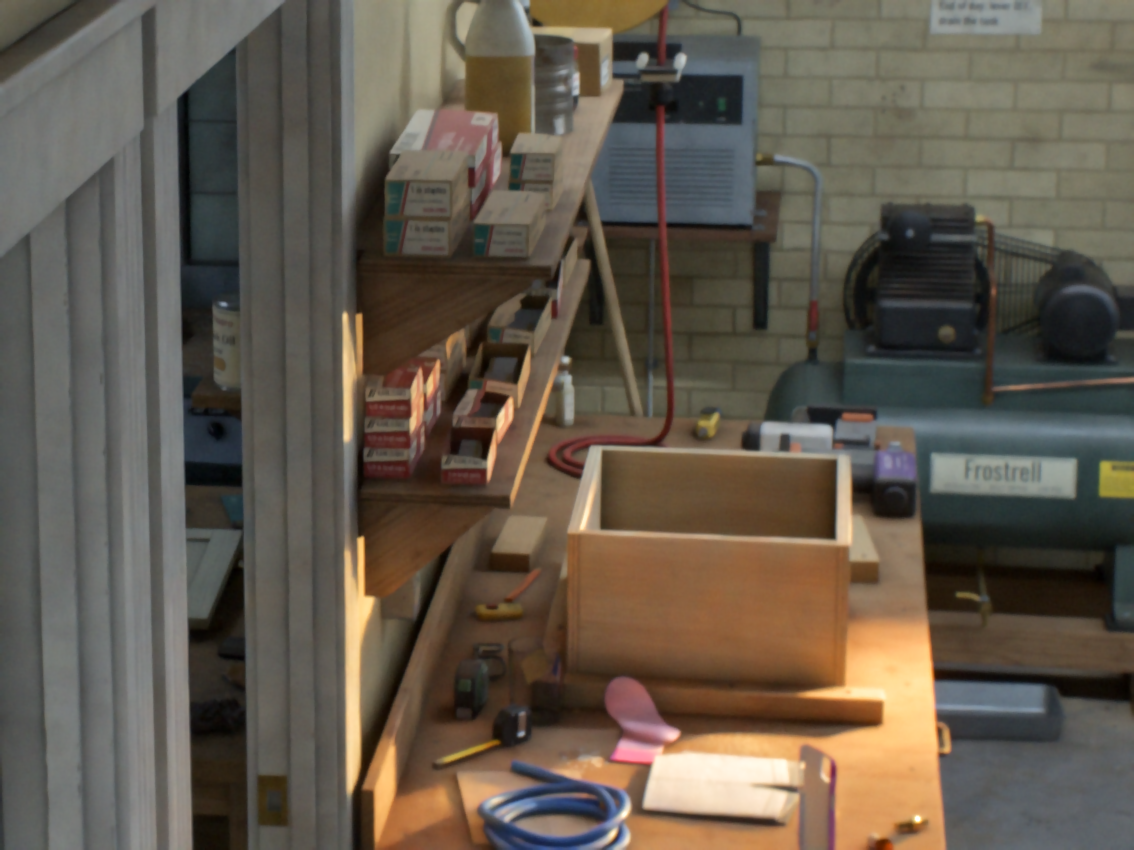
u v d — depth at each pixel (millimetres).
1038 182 7372
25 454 2790
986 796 6624
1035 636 7068
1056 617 7135
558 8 5646
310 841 4197
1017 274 7242
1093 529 7034
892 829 4264
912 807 4334
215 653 5035
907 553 5363
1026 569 7452
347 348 4057
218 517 5709
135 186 2797
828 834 4144
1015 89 7332
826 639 4656
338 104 3975
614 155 7101
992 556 7600
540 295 4940
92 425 2772
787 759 4502
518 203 4166
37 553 2810
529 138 4402
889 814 4312
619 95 5199
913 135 7399
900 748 4536
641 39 7303
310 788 4180
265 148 3998
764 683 4682
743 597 4664
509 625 5049
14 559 2815
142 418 2848
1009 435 7014
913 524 5512
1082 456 6980
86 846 2868
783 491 5060
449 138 4361
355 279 4109
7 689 2846
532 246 4089
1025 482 7005
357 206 4234
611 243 7588
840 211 7471
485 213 4106
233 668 4913
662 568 4676
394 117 4568
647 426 6114
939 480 7039
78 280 2743
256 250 4031
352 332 4096
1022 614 7410
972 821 6501
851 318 7526
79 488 2788
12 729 2854
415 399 4191
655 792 4364
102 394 2764
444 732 4617
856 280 7333
